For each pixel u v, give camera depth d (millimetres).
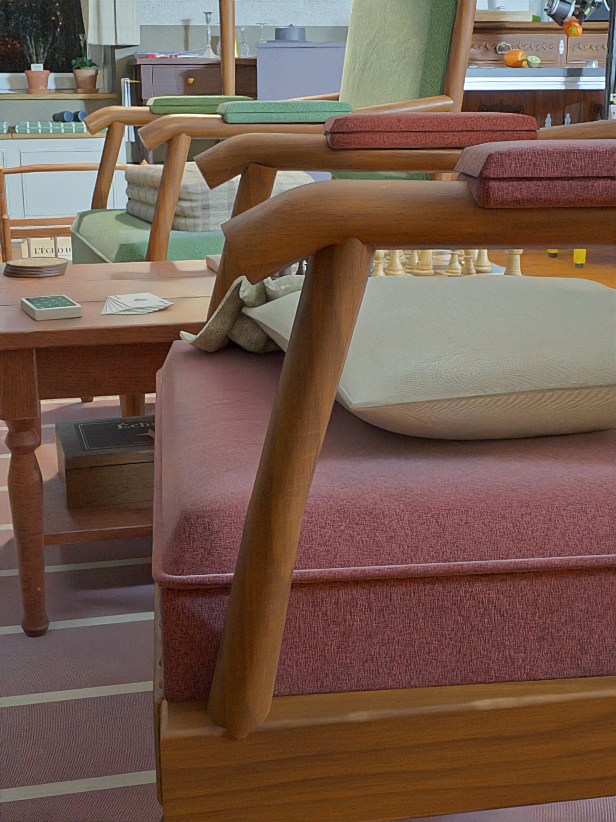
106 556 1772
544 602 778
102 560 1757
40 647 1489
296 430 678
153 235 1951
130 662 1450
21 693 1377
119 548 1802
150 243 1958
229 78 2974
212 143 5750
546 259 4693
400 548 763
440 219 658
